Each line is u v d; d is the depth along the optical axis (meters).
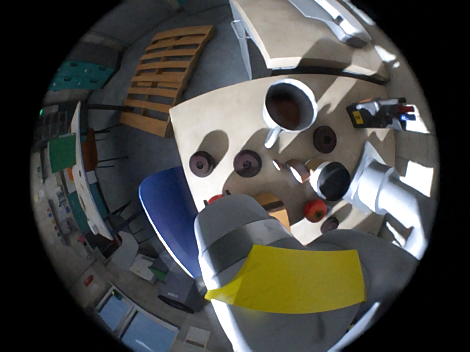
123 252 0.900
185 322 0.535
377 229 0.256
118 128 1.129
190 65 0.764
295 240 0.068
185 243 0.389
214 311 0.699
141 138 1.108
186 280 0.862
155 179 0.335
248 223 0.077
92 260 0.970
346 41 0.092
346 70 0.162
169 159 1.117
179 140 0.281
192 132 0.271
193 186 0.308
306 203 0.276
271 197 0.239
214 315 0.651
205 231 0.097
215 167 0.286
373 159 0.197
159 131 0.941
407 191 0.070
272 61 0.177
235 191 0.294
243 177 0.265
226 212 0.104
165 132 0.938
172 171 0.407
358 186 0.224
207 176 0.277
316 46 0.136
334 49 0.125
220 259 0.060
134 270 1.080
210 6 0.504
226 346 0.290
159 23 0.625
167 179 0.382
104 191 1.545
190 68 0.789
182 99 0.945
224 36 0.711
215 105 0.248
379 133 0.185
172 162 1.120
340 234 0.060
